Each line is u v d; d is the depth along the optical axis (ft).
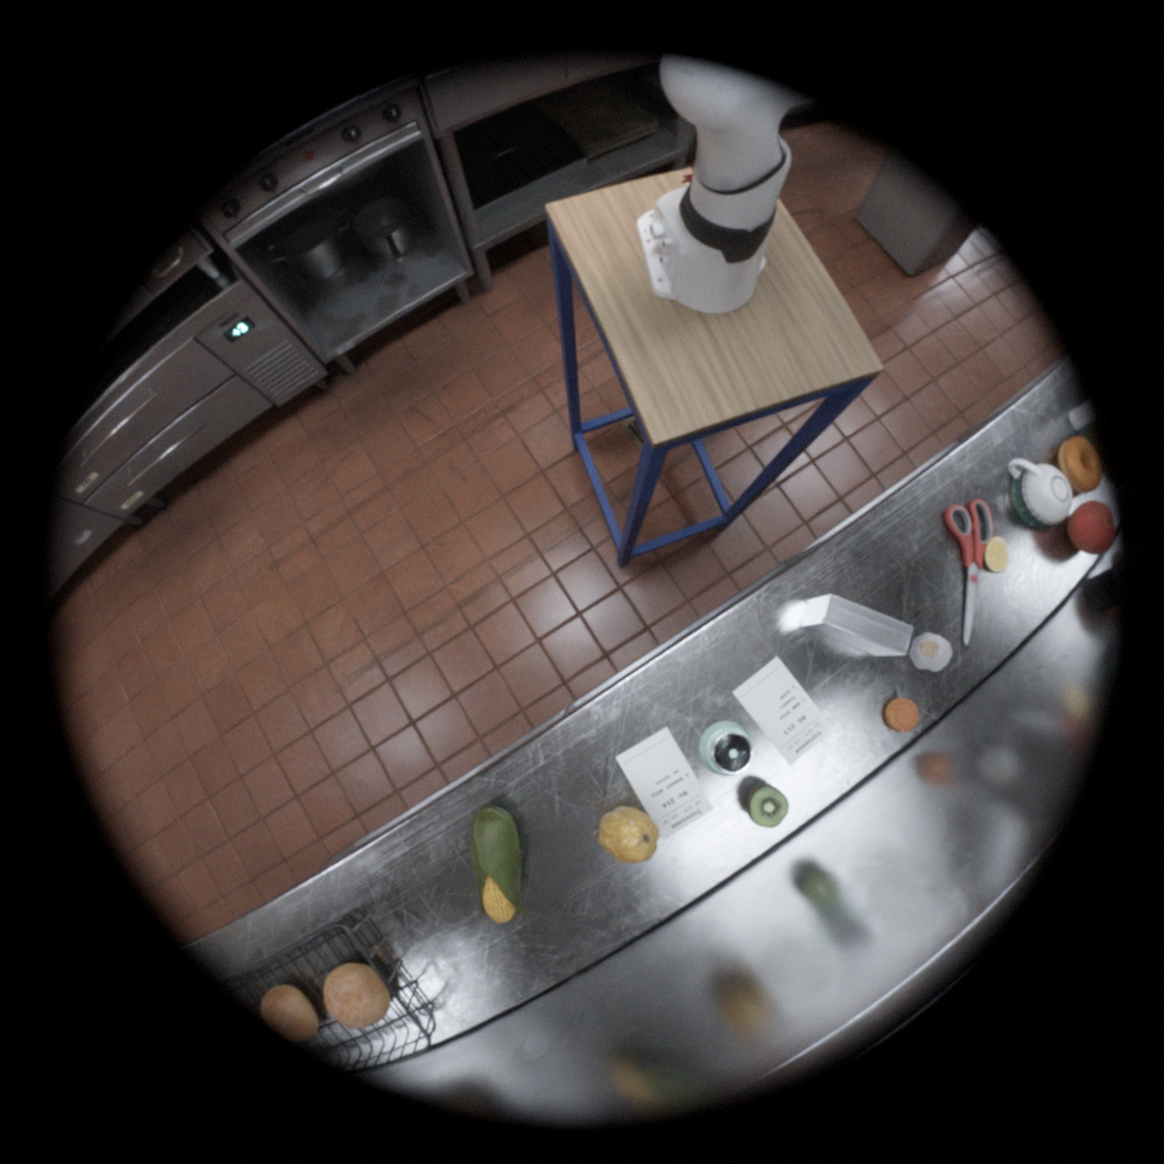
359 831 4.770
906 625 1.780
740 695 1.975
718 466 5.249
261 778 4.873
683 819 1.908
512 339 5.549
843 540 2.063
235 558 5.253
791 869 1.683
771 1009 1.129
